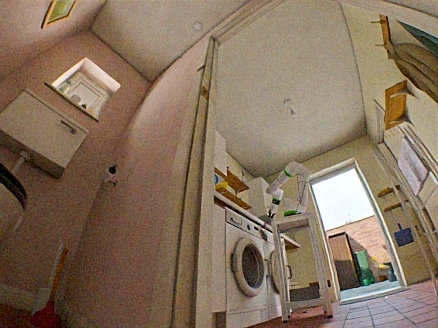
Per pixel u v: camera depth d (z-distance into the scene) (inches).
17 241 25.00
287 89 85.38
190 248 15.05
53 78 42.03
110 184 38.01
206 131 24.70
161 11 57.28
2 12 15.62
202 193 18.73
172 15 58.88
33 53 35.30
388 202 80.31
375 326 21.10
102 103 63.45
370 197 94.05
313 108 93.47
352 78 77.00
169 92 44.98
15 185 14.45
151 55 71.57
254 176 144.43
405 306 26.14
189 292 12.92
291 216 61.24
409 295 35.54
